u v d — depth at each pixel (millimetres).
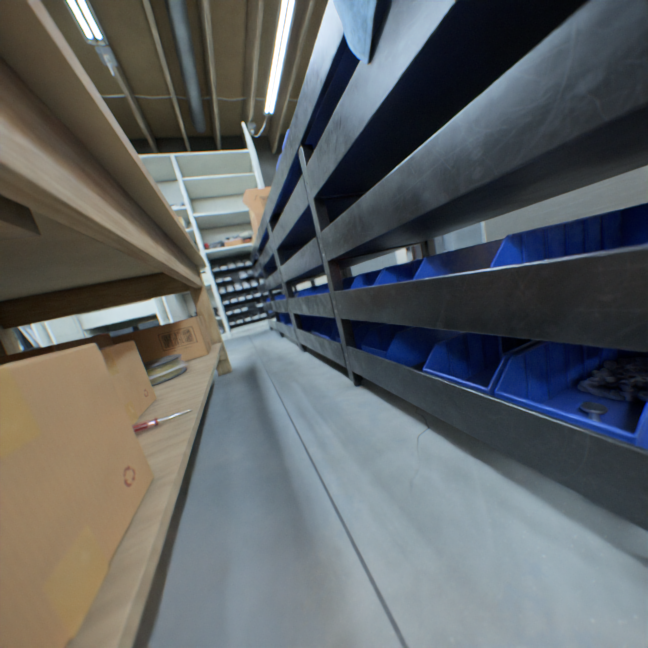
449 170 337
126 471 269
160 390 738
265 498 503
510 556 317
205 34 1955
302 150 753
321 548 381
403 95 408
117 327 3220
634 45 180
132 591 187
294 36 2187
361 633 280
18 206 308
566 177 391
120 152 400
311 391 970
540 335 291
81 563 187
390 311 560
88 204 323
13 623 138
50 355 217
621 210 470
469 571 312
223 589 358
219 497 535
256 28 1952
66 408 215
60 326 2319
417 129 523
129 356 587
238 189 3411
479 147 295
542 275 272
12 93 236
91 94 297
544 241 406
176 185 3288
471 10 291
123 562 212
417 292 462
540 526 341
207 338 1332
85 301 1292
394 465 508
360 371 814
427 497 422
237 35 2201
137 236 491
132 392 553
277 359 1589
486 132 283
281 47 2150
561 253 427
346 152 545
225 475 602
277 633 297
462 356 598
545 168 304
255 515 469
